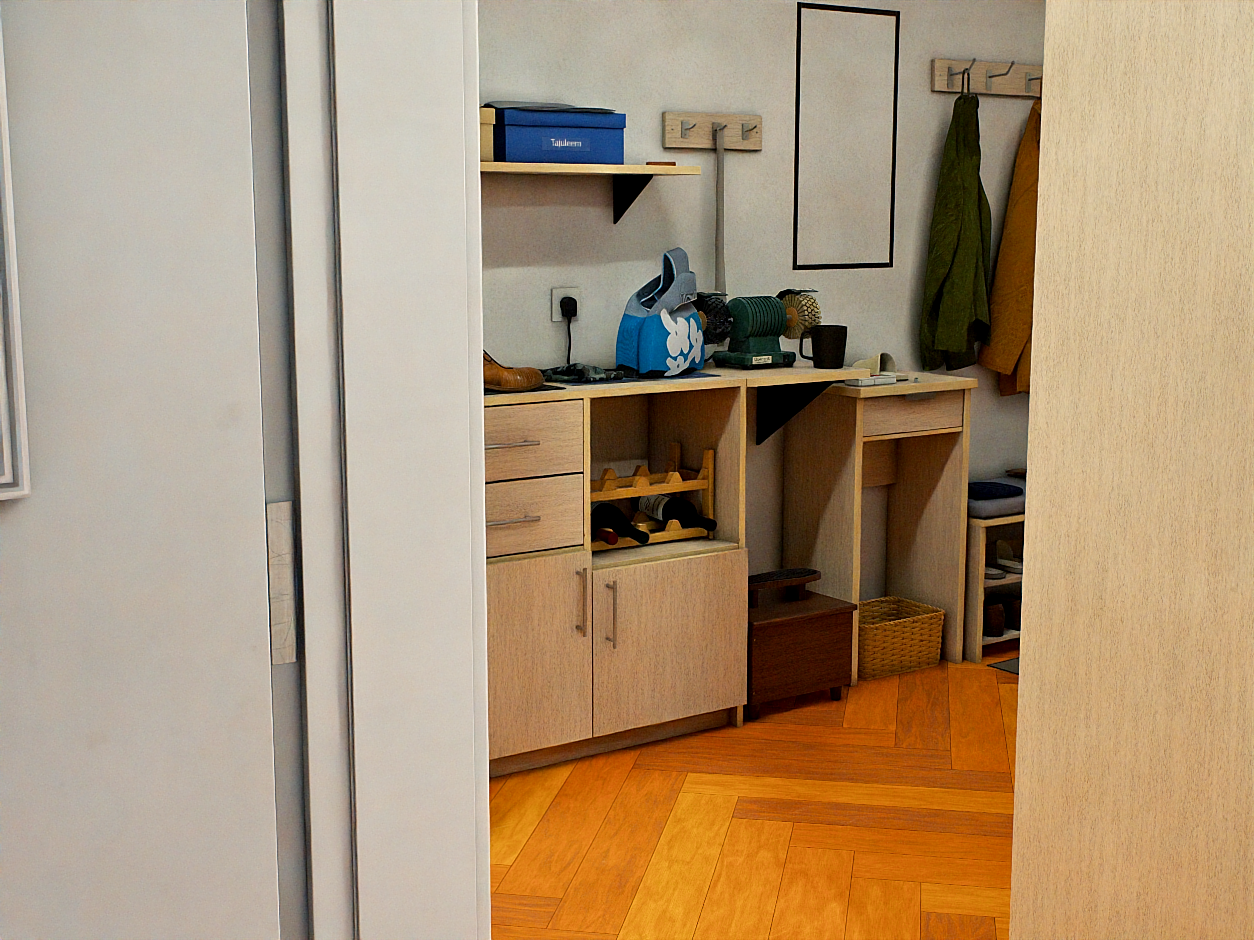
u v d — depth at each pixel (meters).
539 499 3.647
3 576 0.756
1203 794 2.035
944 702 4.278
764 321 4.164
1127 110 2.037
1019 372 4.907
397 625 0.917
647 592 3.829
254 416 0.815
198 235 0.787
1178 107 1.975
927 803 3.549
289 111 0.846
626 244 4.171
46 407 0.757
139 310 0.776
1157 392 2.037
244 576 0.824
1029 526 2.230
